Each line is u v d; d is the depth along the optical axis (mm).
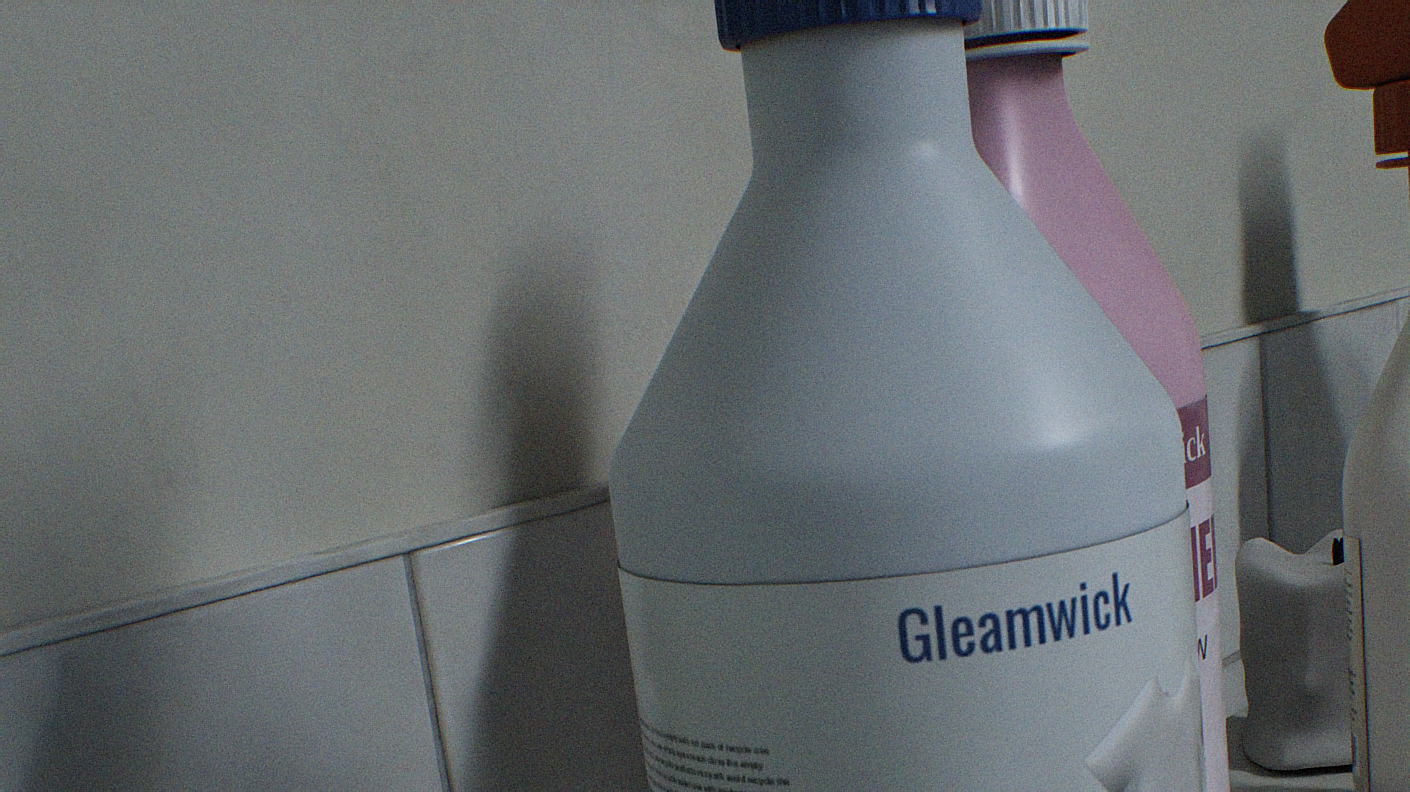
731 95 525
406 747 439
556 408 480
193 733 393
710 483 289
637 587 308
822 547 283
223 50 396
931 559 282
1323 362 846
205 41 392
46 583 373
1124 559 295
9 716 361
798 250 293
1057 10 401
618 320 496
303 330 417
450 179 447
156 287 387
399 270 437
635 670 321
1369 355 888
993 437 282
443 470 452
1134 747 302
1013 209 305
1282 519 822
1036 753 293
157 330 388
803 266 292
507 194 462
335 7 418
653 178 502
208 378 398
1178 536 308
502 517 458
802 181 297
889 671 286
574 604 480
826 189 294
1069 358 293
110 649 377
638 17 494
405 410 441
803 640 288
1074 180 416
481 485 462
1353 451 553
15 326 364
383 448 437
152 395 388
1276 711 696
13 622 368
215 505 402
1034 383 287
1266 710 700
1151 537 299
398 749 437
